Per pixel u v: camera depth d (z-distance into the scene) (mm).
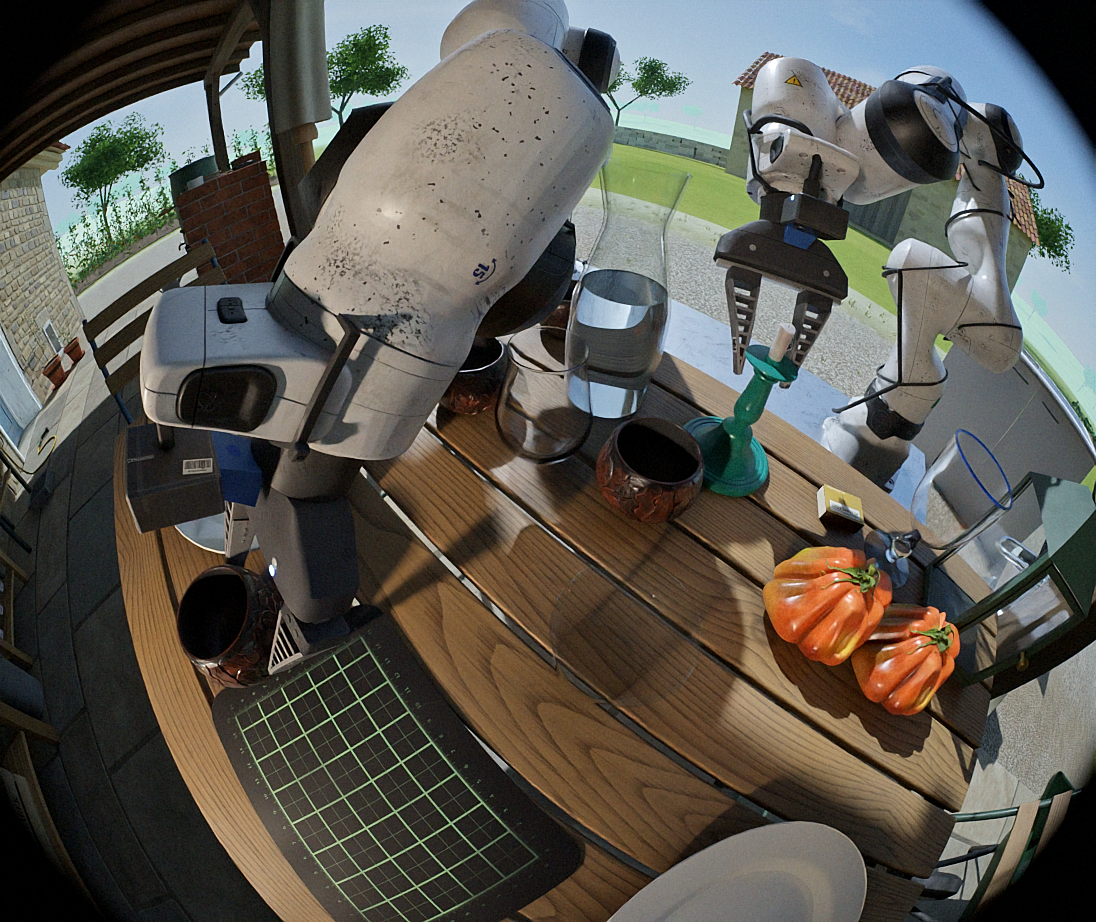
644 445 341
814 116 186
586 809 172
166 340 73
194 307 89
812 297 259
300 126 604
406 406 135
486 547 293
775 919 89
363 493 318
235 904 261
